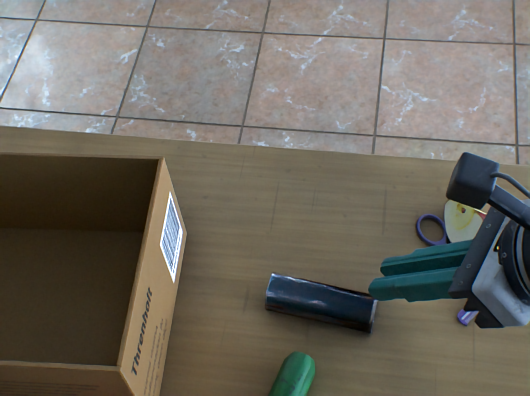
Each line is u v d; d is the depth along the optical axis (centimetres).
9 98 208.9
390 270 62.5
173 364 70.8
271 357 70.3
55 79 211.6
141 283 62.0
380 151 187.7
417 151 186.7
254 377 69.4
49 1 230.2
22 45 220.4
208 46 213.8
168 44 215.6
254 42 213.1
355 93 199.1
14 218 78.9
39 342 72.9
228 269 76.0
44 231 80.1
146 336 64.1
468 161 46.6
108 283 75.8
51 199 75.3
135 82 208.4
